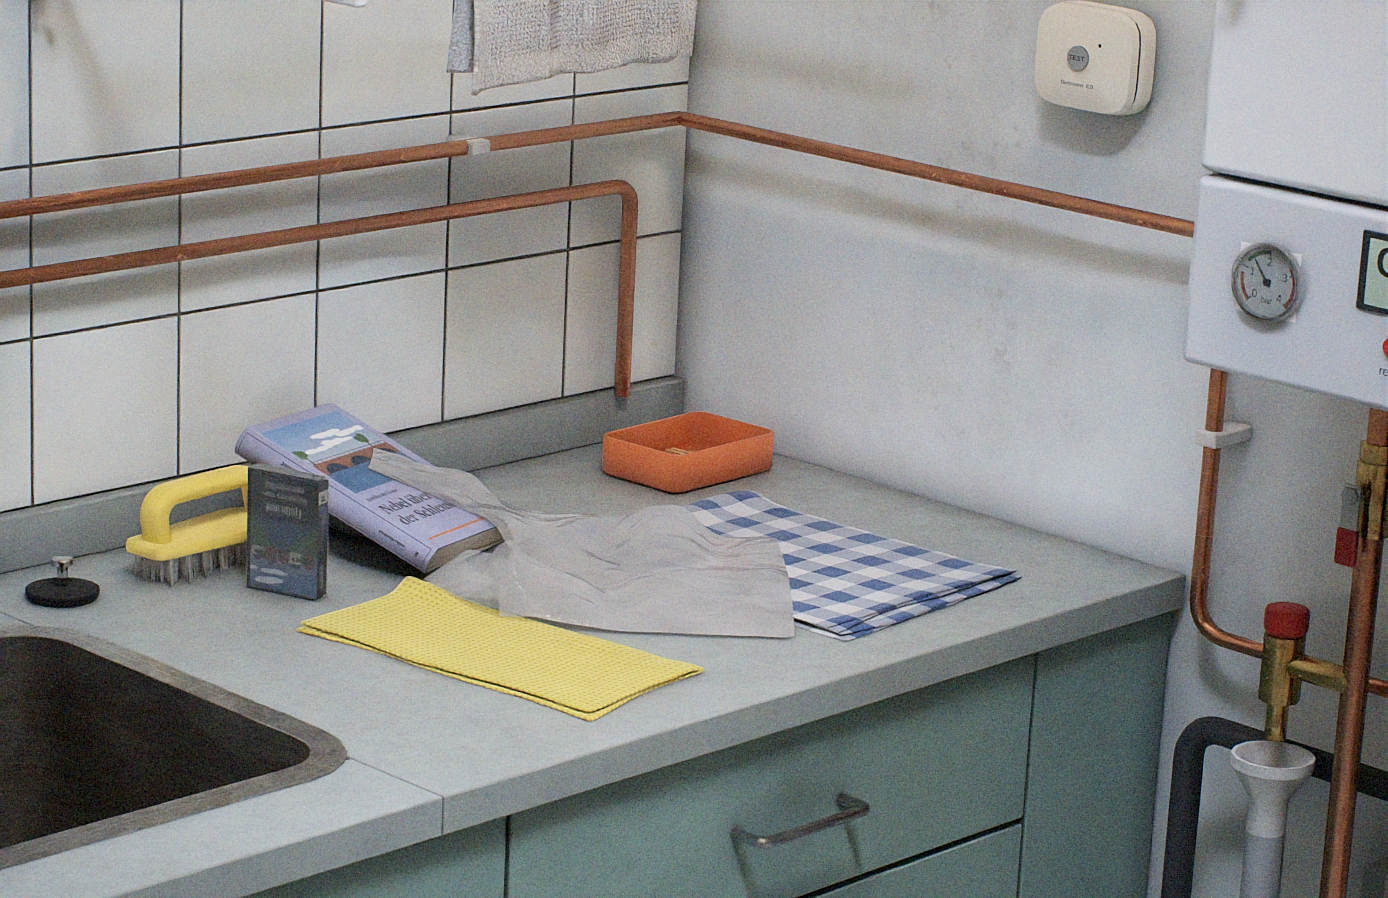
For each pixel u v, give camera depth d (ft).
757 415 11.466
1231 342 8.761
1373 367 8.485
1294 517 10.068
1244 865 9.846
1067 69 10.174
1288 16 8.482
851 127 10.975
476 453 11.059
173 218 10.071
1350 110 8.407
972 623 9.835
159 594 9.780
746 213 11.347
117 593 9.773
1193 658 10.404
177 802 8.288
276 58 10.197
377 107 10.505
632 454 10.982
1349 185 8.444
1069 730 10.191
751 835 9.212
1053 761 10.172
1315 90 8.465
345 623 9.549
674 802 9.065
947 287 10.816
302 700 9.015
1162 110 10.144
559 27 9.941
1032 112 10.472
